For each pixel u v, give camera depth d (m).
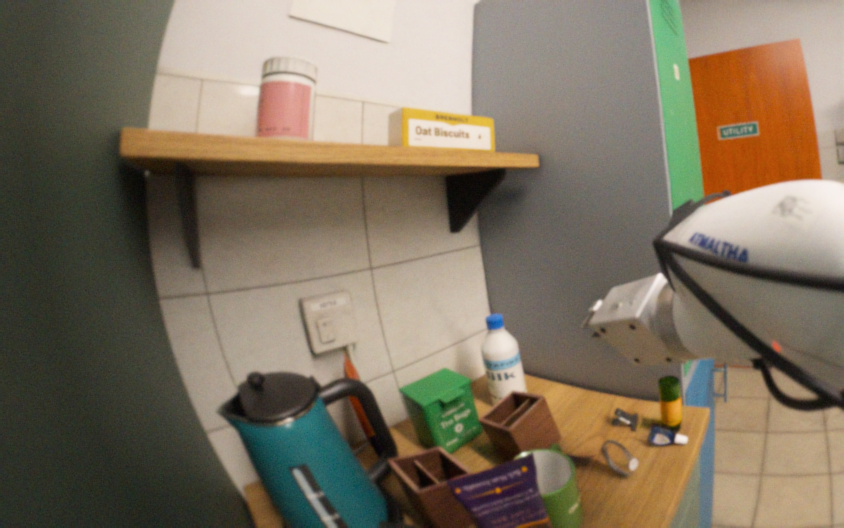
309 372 0.312
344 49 0.454
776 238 0.132
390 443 0.271
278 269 0.317
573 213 0.616
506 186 0.685
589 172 0.605
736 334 0.141
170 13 0.136
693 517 0.427
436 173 0.554
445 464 0.297
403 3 0.570
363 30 0.484
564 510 0.240
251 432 0.110
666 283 0.276
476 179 0.609
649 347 0.285
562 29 0.642
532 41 0.672
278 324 0.292
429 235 0.596
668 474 0.341
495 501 0.170
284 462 0.118
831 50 1.888
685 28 2.289
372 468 0.237
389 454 0.264
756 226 0.146
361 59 0.487
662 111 0.569
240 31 0.270
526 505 0.181
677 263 0.191
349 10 0.454
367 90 0.499
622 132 0.582
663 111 0.569
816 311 0.114
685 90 0.757
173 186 0.169
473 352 0.635
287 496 0.098
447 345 0.579
